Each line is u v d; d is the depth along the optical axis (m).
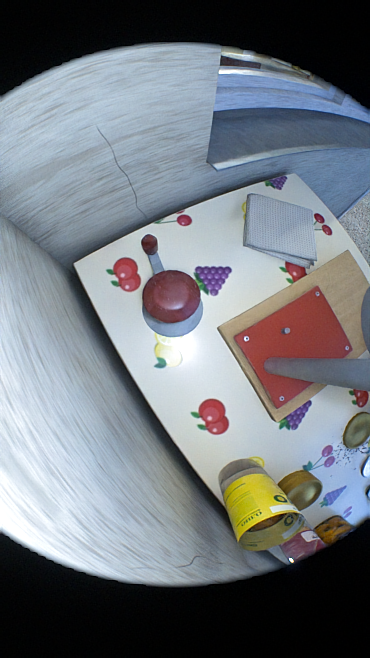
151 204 0.370
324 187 0.638
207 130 0.246
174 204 0.403
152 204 0.371
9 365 0.125
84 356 0.271
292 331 0.332
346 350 0.325
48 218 0.272
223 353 0.355
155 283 0.271
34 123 0.128
